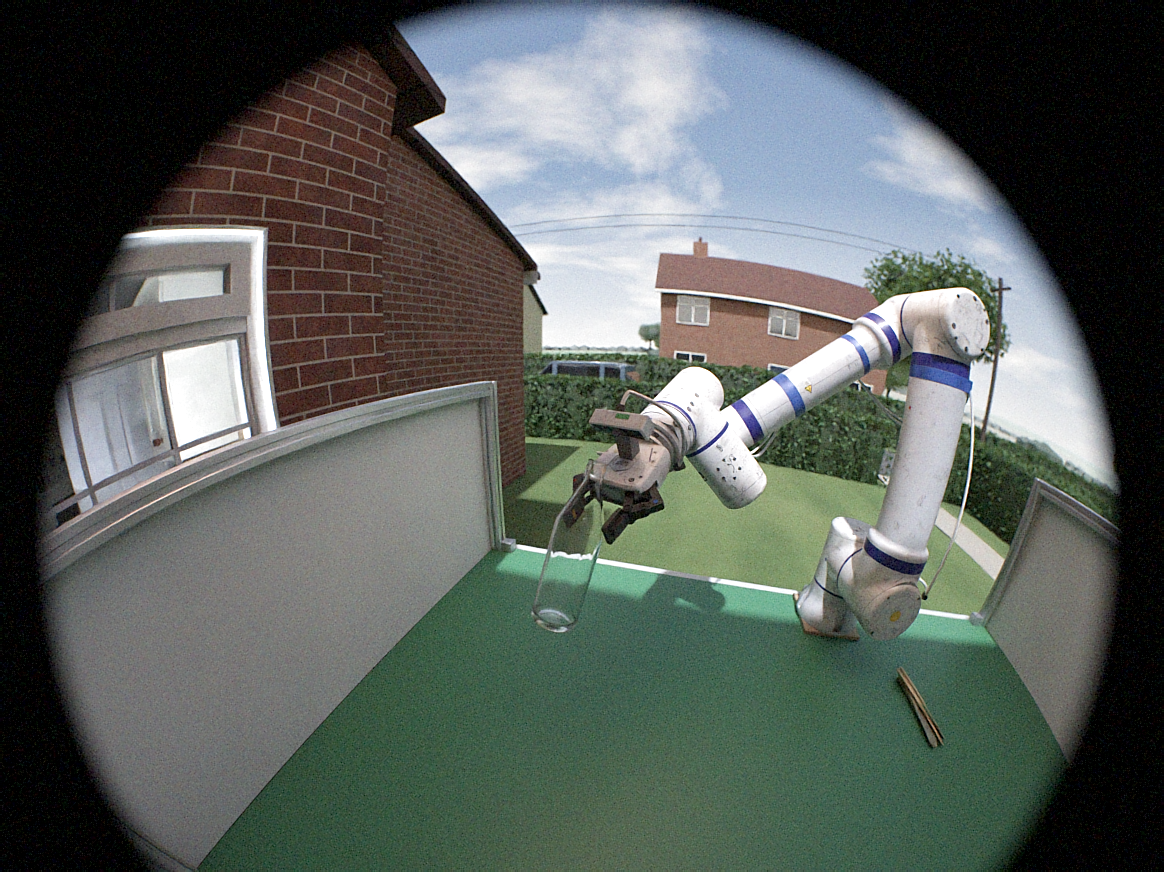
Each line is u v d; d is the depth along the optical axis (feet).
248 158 1.167
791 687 2.349
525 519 11.808
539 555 4.067
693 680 2.488
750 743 1.970
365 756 1.796
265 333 2.250
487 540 4.039
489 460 3.686
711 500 13.735
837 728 1.960
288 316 2.372
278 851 1.097
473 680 2.460
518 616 3.127
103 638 0.627
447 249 8.002
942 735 1.634
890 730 1.837
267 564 1.548
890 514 1.919
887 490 1.966
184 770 0.918
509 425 13.965
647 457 1.651
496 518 3.942
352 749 1.820
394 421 2.363
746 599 3.358
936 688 2.053
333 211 2.299
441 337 8.961
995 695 1.769
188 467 0.964
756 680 2.445
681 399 1.781
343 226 2.502
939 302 1.167
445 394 2.675
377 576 2.448
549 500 13.301
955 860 0.845
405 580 2.770
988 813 0.972
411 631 2.873
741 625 3.018
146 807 0.624
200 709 1.095
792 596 3.379
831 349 1.918
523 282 12.476
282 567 1.649
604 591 3.485
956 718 1.735
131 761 0.634
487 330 11.038
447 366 9.552
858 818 1.353
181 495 0.950
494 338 11.569
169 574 0.983
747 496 1.967
